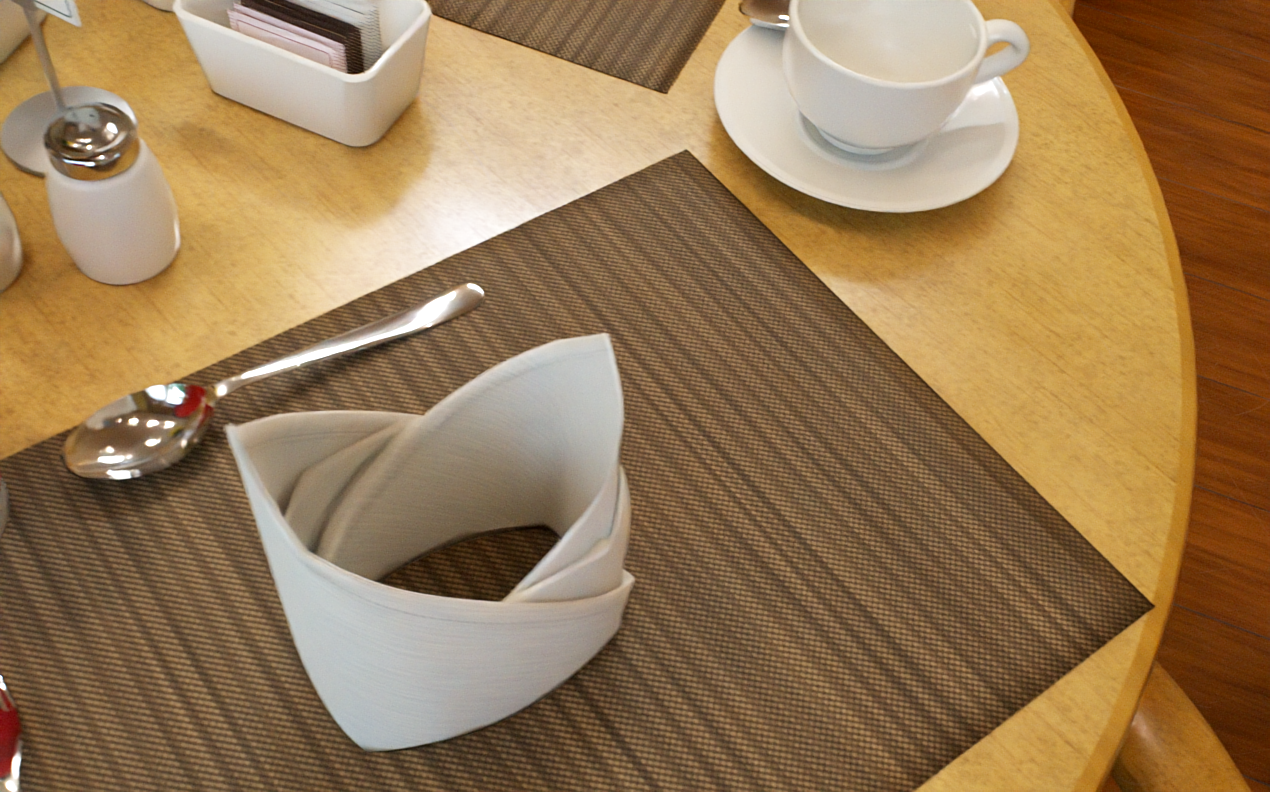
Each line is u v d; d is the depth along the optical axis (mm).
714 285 604
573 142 653
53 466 520
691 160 651
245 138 635
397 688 418
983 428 571
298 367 543
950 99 609
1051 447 568
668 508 532
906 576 523
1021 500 549
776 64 678
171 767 454
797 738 480
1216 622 1360
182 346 560
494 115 659
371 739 454
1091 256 637
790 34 617
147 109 641
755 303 600
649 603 507
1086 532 544
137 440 528
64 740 457
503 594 504
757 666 495
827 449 556
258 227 603
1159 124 1812
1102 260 636
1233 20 1965
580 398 434
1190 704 570
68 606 486
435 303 582
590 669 489
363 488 450
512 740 470
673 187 639
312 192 618
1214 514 1439
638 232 620
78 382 545
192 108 644
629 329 585
